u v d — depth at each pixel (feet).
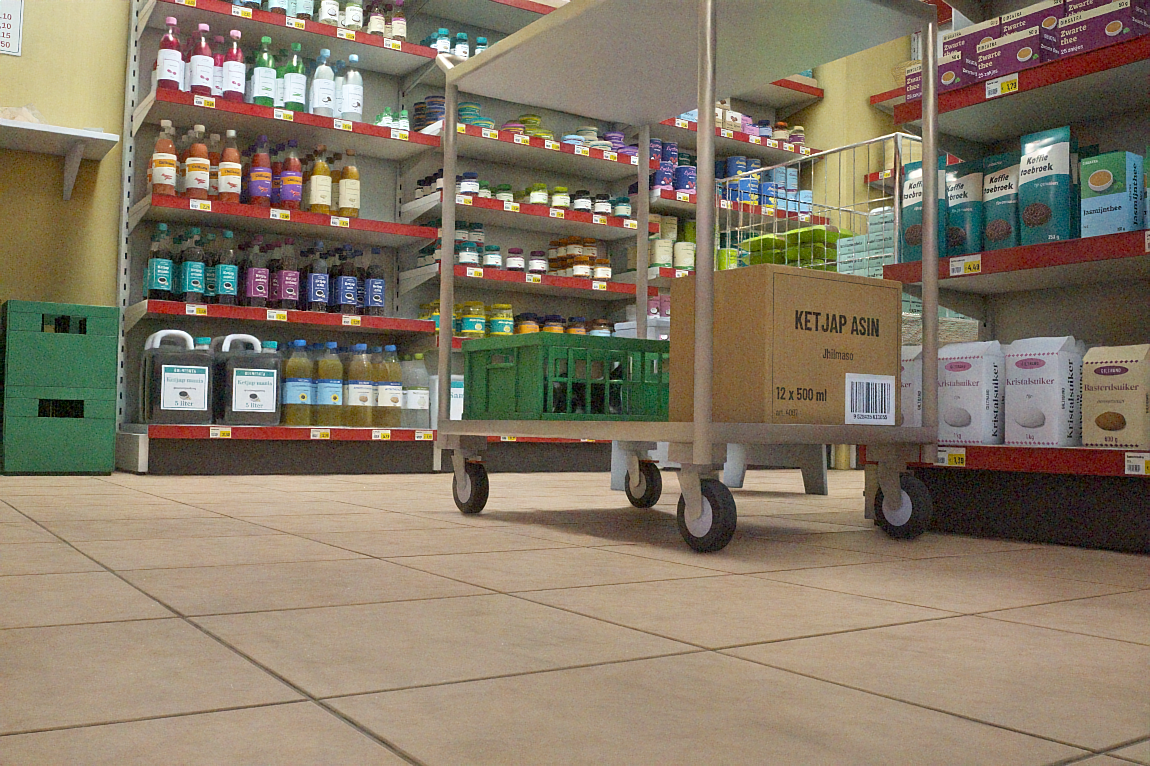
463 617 3.109
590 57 6.366
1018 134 6.759
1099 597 3.649
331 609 3.195
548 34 6.000
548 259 14.092
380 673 2.387
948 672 2.485
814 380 5.338
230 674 2.337
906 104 6.443
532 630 2.931
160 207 10.811
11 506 6.556
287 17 11.450
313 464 11.298
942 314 7.409
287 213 11.279
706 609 3.319
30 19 11.088
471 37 13.787
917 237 6.305
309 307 11.526
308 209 11.814
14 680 2.219
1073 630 3.026
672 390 5.738
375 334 12.982
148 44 11.585
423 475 11.644
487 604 3.344
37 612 3.006
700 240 4.791
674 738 1.925
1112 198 5.299
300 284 12.037
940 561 4.655
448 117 6.913
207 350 10.917
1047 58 5.796
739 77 6.673
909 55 16.401
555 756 1.808
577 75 6.701
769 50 6.179
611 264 14.883
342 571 4.013
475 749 1.838
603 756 1.812
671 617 3.169
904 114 6.453
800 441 5.063
